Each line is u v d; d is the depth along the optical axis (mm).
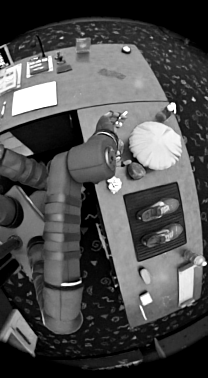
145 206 932
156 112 958
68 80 906
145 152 779
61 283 254
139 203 921
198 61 2074
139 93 950
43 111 889
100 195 913
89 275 1787
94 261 1796
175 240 949
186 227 962
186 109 1960
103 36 1875
